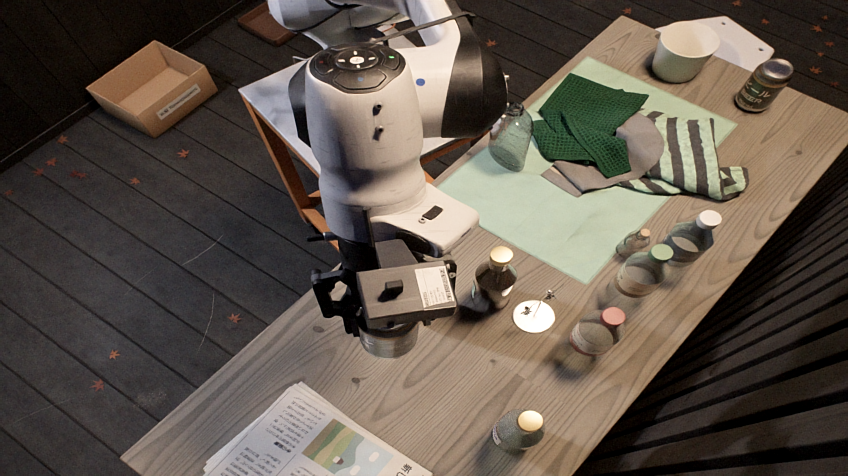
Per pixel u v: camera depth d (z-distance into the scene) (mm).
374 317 493
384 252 542
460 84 575
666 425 979
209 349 2057
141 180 2343
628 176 1277
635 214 1251
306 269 2178
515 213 1254
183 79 2542
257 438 1045
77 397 1994
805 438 507
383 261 527
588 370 1117
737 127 1341
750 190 1273
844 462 422
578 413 1084
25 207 2298
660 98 1376
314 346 1141
